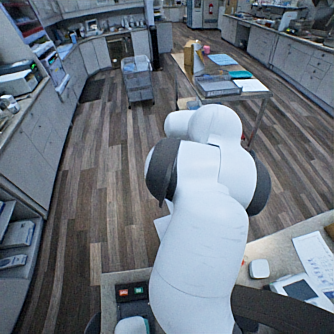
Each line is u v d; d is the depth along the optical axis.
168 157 0.255
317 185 1.755
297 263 0.570
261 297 0.270
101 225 1.646
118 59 4.008
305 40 2.744
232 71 1.638
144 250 1.480
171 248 0.186
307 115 2.628
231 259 0.168
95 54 3.774
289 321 0.246
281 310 0.255
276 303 0.262
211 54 2.079
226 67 1.779
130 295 0.534
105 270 1.363
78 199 1.844
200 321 0.156
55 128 2.125
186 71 1.722
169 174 0.239
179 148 0.267
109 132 2.547
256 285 0.540
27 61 1.747
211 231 0.171
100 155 2.258
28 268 1.256
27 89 1.696
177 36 6.215
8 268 1.249
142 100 3.059
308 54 2.736
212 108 0.310
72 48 2.953
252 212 0.262
